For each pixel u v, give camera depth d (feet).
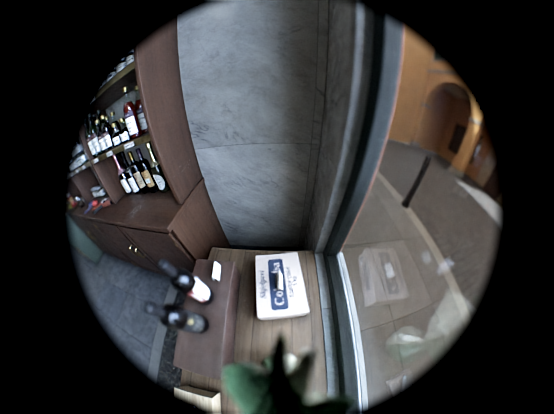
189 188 2.249
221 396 0.792
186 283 1.086
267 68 1.496
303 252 2.738
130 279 3.210
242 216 3.461
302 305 1.673
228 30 1.019
